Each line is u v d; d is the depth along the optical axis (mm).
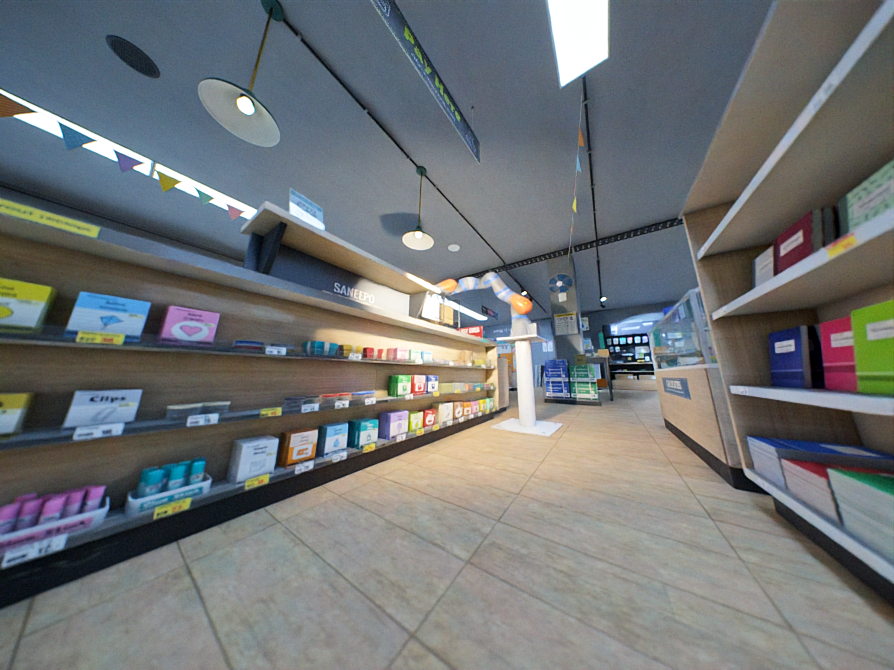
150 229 3127
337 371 1000
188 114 1754
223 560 498
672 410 1465
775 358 697
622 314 6757
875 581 420
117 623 371
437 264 4132
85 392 472
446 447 1277
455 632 359
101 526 466
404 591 426
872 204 441
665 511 677
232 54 1425
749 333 764
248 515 657
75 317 477
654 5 1236
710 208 876
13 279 464
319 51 1412
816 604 403
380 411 1162
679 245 3523
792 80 500
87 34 1342
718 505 708
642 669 314
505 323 8777
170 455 601
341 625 369
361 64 1471
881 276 478
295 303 892
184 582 445
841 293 577
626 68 1490
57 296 499
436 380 1442
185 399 633
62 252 510
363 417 1079
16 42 1374
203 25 1307
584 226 3074
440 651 334
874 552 376
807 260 429
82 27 1315
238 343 688
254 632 358
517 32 1333
